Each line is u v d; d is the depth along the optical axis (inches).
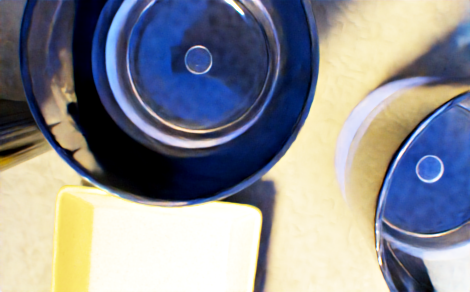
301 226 10.03
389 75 9.60
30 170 9.93
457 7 9.41
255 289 10.22
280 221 10.02
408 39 9.50
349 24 9.47
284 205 9.97
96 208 9.82
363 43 9.52
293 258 10.12
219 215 9.66
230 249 9.88
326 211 9.98
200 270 9.97
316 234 10.05
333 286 10.20
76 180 9.95
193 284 10.01
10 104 9.05
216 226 9.85
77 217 9.60
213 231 9.86
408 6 9.42
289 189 9.93
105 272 10.00
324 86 9.64
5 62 9.65
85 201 9.64
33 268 10.22
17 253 10.18
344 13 9.45
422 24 9.46
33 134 8.33
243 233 9.56
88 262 9.96
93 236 9.90
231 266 9.87
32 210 10.05
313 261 10.13
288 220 10.02
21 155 8.00
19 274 10.24
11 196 10.01
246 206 9.18
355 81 9.62
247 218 9.45
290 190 9.93
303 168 9.87
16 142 7.73
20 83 9.70
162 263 9.96
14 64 9.65
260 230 9.25
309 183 9.91
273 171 9.88
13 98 9.74
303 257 10.12
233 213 9.50
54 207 10.03
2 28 9.56
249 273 9.36
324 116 9.72
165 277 10.00
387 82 9.62
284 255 10.12
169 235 9.88
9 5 9.50
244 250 9.53
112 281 10.02
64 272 9.56
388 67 9.58
